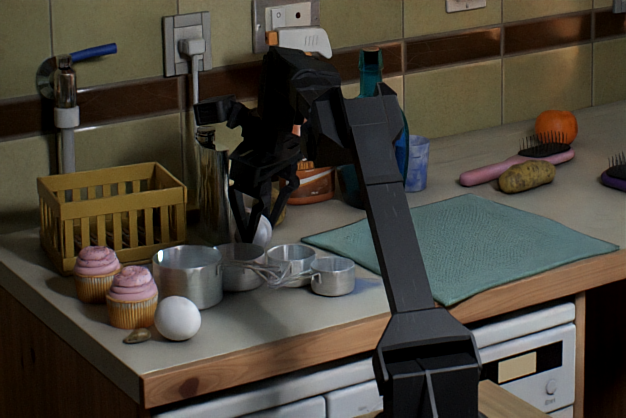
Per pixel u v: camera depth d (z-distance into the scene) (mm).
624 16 2866
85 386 1880
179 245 2099
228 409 1808
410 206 2308
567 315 2073
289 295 1971
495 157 2544
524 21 2744
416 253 1646
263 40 2455
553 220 2212
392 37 2597
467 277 2009
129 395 1767
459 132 2693
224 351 1802
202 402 1801
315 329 1863
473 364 1569
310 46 2306
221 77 2434
